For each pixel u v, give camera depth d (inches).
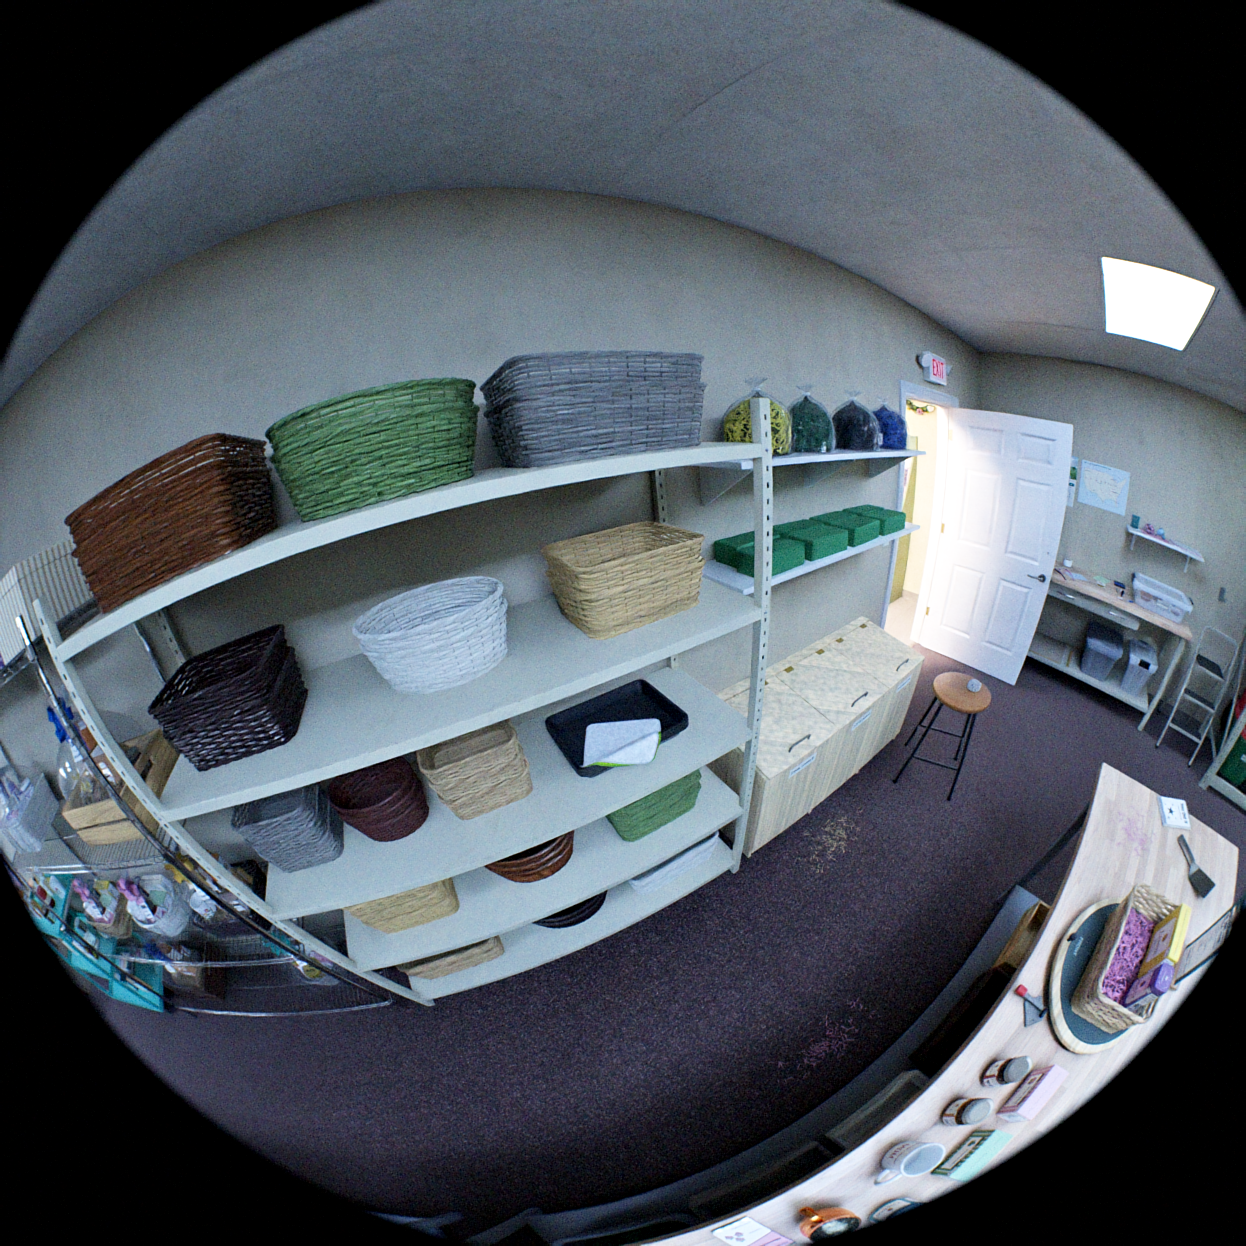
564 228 30.29
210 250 12.28
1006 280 33.93
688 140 19.62
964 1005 21.28
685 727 44.21
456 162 18.62
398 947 32.60
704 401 46.73
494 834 34.12
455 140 15.24
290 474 19.43
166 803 15.08
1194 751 32.82
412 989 37.03
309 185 13.00
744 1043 32.14
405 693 29.37
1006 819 53.95
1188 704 41.60
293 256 18.63
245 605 28.73
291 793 31.19
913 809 64.63
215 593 26.50
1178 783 31.00
